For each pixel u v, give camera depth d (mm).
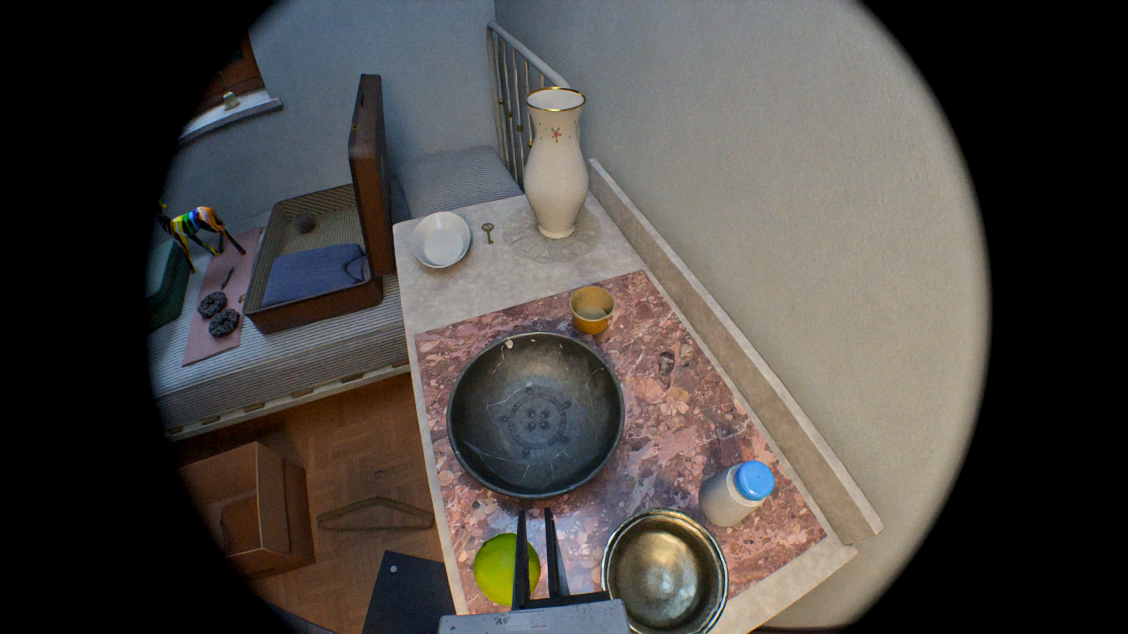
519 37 1143
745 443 488
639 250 717
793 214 410
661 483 456
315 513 1174
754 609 365
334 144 1451
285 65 1166
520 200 841
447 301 646
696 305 587
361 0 1124
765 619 357
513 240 752
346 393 1474
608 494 448
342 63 1250
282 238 1318
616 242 752
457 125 1603
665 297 658
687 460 475
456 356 572
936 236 268
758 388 497
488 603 370
